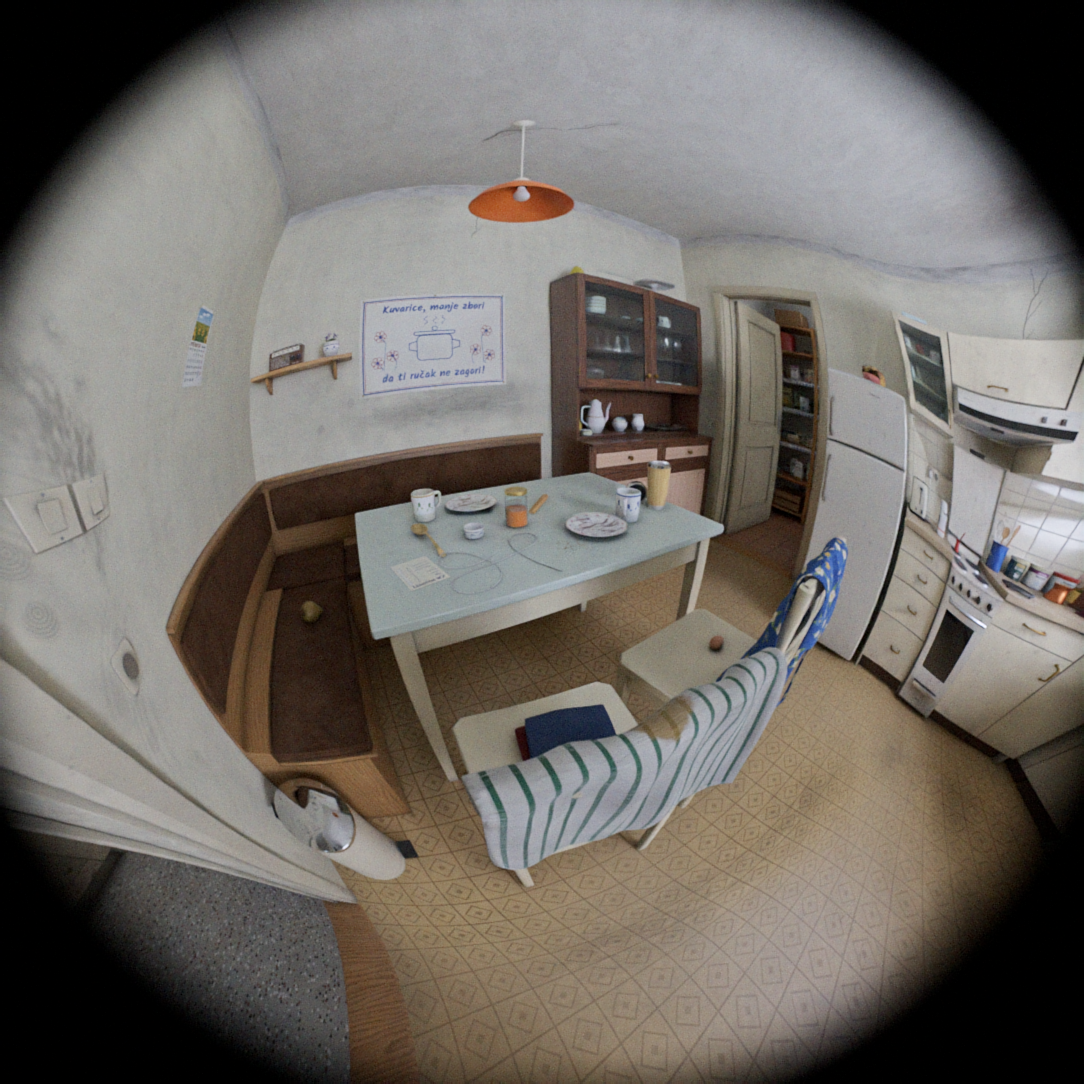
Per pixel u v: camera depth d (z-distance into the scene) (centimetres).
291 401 143.1
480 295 171.0
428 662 160.4
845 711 97.8
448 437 194.1
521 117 41.9
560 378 200.9
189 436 58.8
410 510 131.7
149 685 14.5
